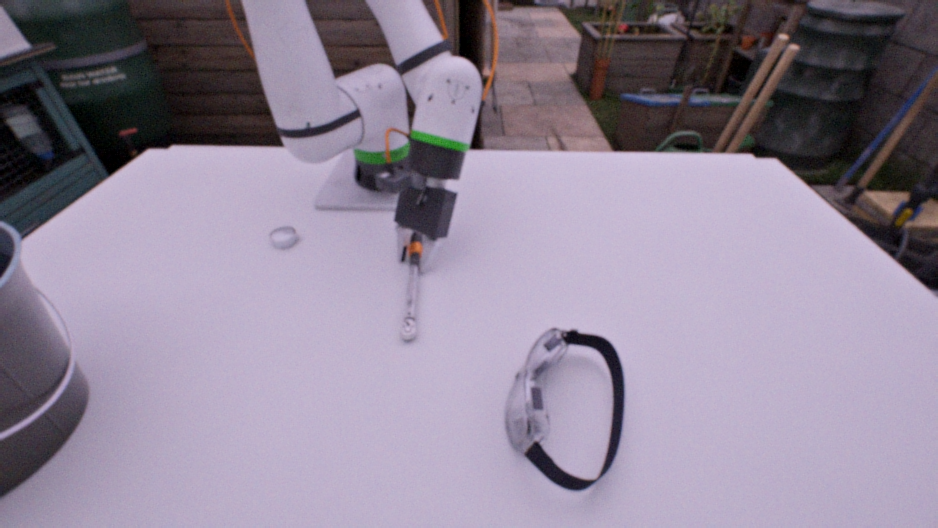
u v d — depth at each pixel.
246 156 1.158
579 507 0.477
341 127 0.783
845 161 2.655
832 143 2.467
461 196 0.993
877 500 0.481
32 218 1.405
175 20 2.070
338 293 0.744
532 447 0.481
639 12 4.650
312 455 0.523
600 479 0.500
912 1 2.262
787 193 0.999
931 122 2.162
